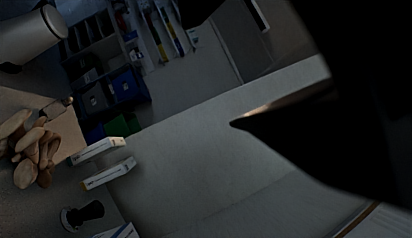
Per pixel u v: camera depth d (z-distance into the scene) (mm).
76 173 417
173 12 2716
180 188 662
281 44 1511
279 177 710
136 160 645
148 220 642
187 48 2738
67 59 1948
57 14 1102
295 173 691
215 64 2783
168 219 652
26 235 210
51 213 273
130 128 2487
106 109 1916
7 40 940
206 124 681
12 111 271
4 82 1004
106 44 2145
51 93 1577
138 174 644
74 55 1965
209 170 677
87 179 414
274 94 718
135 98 2185
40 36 1017
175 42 2528
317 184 538
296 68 735
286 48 1473
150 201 646
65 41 1948
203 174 674
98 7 1992
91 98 1949
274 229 439
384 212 268
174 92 2694
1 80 988
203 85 2750
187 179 666
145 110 2634
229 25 2300
